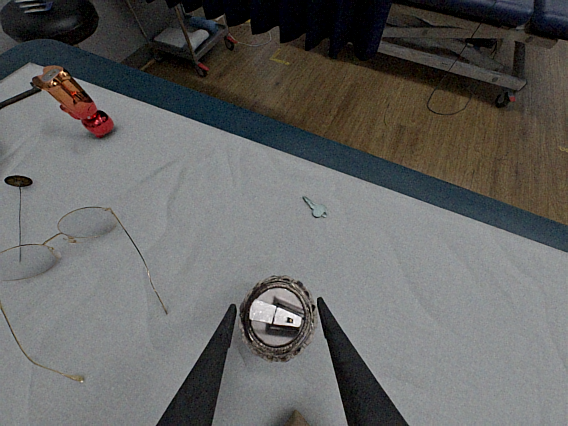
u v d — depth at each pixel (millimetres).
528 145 1298
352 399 113
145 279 255
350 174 326
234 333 233
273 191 307
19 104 374
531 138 1321
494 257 273
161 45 1475
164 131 352
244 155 334
